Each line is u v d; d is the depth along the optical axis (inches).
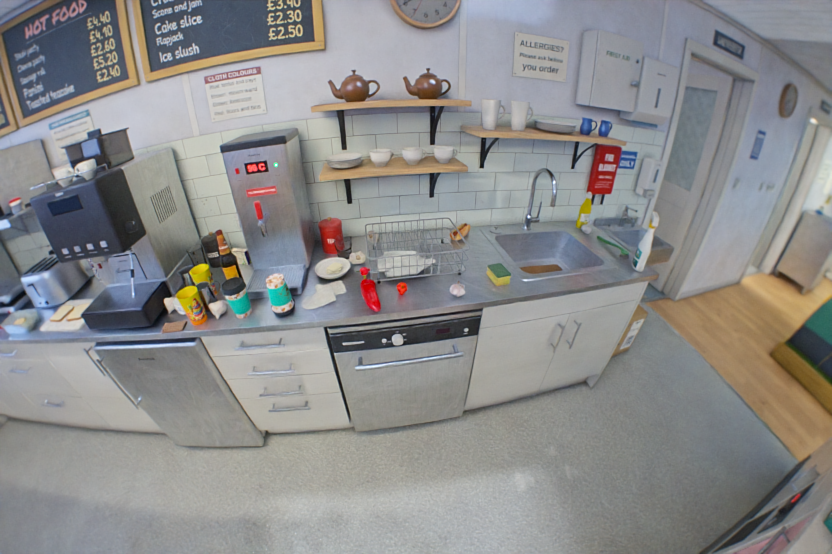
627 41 41.24
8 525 27.09
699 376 64.31
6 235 42.21
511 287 44.63
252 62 40.51
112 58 33.53
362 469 53.55
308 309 41.15
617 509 42.03
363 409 52.56
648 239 44.80
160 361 38.90
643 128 56.20
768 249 103.19
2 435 42.90
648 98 47.55
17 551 24.14
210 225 53.45
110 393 43.45
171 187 43.59
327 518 45.02
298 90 44.40
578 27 43.76
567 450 54.18
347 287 45.51
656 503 41.02
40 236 45.11
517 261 63.48
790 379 55.43
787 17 29.08
